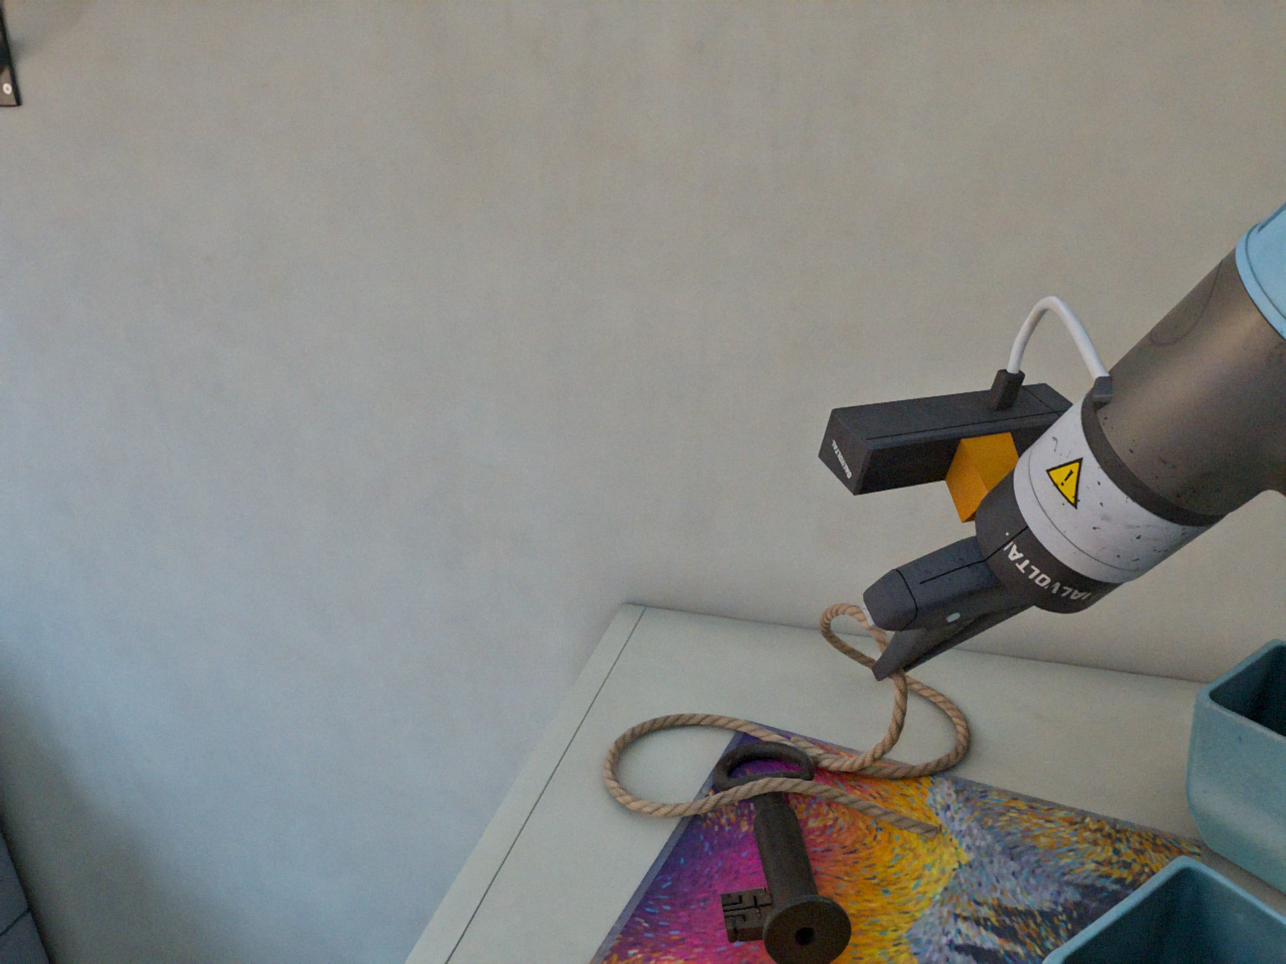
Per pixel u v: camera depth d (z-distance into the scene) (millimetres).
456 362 671
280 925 972
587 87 577
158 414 762
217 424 749
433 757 821
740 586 677
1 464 833
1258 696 489
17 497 843
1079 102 509
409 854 876
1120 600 606
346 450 725
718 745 557
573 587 716
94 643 887
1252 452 289
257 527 778
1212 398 287
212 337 720
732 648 650
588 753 551
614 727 573
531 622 738
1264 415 279
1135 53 493
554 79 580
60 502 830
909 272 567
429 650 777
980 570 381
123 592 850
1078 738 559
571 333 640
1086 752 548
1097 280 540
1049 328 557
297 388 716
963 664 631
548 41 572
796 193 567
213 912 997
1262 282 268
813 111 548
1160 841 480
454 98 601
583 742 560
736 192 577
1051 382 568
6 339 777
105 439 788
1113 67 499
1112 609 610
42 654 915
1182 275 527
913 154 542
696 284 604
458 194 624
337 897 929
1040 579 366
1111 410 321
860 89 537
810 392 611
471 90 596
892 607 381
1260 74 481
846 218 565
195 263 699
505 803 513
